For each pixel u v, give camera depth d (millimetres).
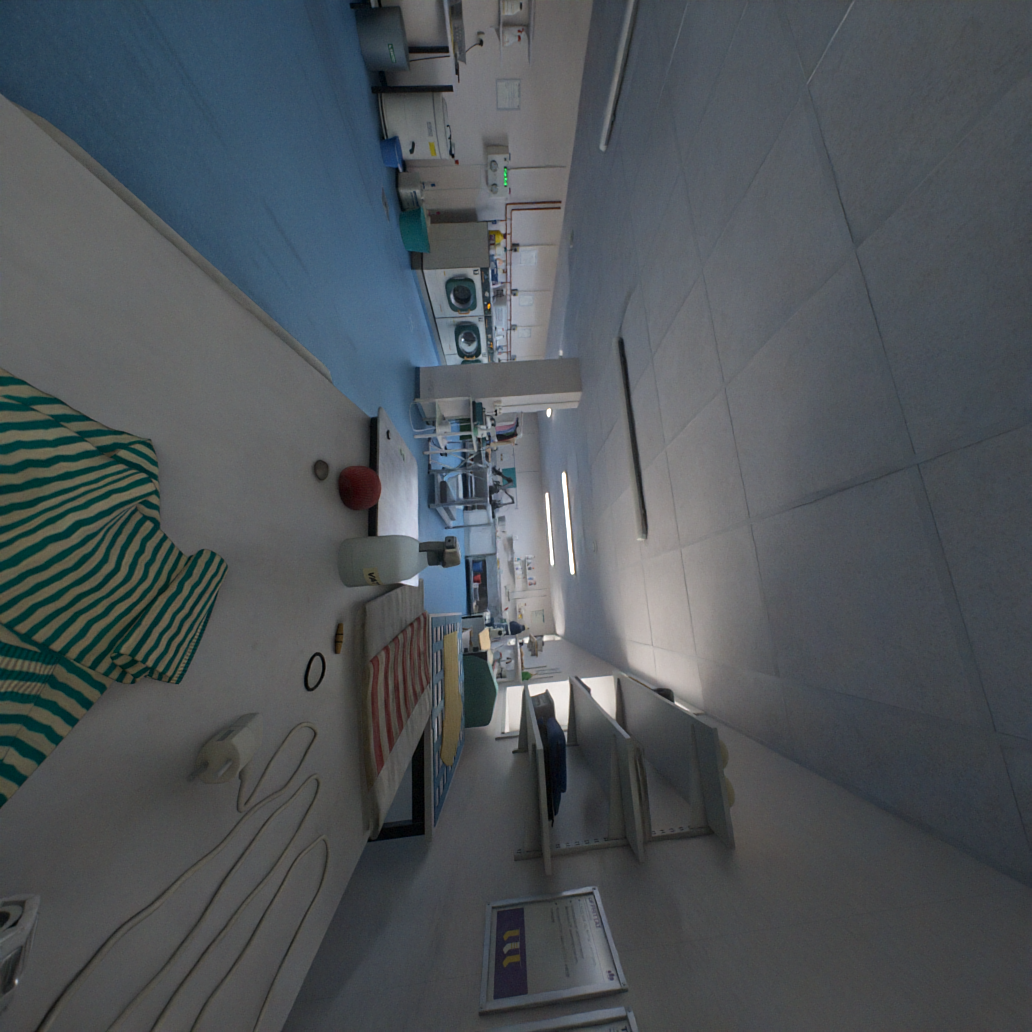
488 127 3755
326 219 2069
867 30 908
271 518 377
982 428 730
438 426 3999
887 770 957
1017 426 681
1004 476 704
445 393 4098
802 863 814
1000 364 701
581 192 3735
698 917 705
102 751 212
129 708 228
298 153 1798
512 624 6163
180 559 262
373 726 560
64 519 183
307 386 463
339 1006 607
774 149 1219
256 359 367
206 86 1219
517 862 909
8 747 170
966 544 768
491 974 633
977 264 726
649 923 703
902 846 835
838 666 1085
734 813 1019
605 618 3702
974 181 724
